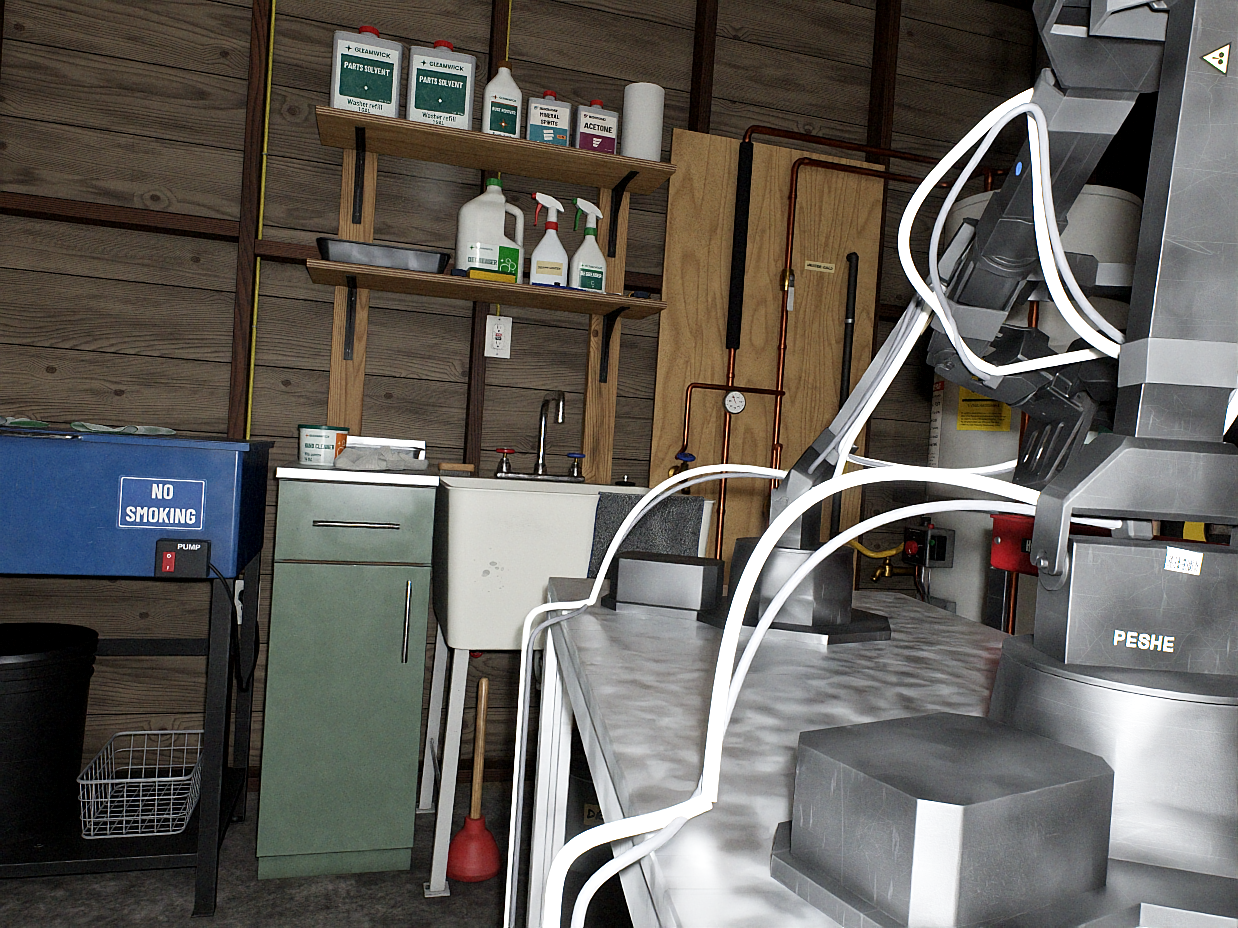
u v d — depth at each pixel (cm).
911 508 43.6
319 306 237.8
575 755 196.5
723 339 259.4
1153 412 40.4
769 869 35.9
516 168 236.7
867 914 31.0
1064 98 50.1
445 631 188.7
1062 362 59.5
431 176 244.8
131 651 205.8
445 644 224.3
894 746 35.8
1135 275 41.5
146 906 172.0
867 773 32.4
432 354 246.6
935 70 288.5
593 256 238.1
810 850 34.5
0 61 214.6
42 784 171.1
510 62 229.7
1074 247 225.3
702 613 88.5
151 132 225.0
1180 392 40.3
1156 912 33.1
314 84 235.5
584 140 234.0
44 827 172.4
